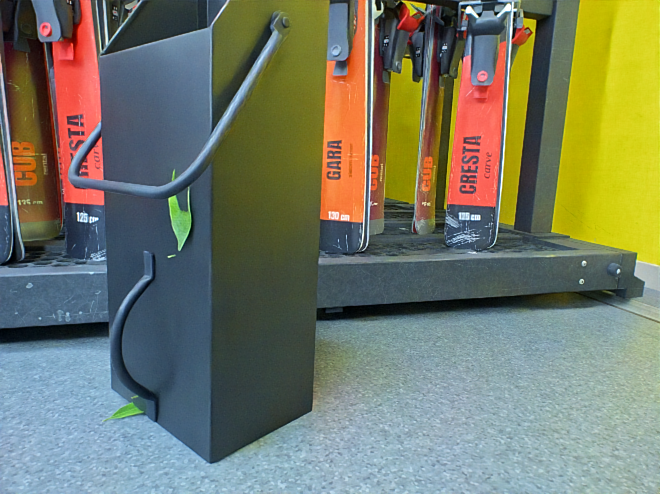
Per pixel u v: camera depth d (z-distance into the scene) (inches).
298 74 16.37
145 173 16.94
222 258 15.07
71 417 18.67
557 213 52.84
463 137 35.41
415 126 84.80
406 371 23.77
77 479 15.16
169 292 16.65
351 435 18.09
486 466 16.52
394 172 93.78
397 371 23.73
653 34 41.58
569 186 51.09
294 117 16.54
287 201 16.88
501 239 41.18
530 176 41.55
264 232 16.27
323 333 28.54
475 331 29.76
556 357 26.14
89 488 14.78
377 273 29.22
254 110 15.17
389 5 37.58
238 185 15.13
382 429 18.57
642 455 17.46
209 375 15.46
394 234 42.92
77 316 24.53
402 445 17.57
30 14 30.61
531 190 41.47
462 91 34.74
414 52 41.70
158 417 18.16
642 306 35.14
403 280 29.86
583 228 49.42
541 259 32.80
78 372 22.46
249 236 15.79
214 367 15.48
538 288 33.20
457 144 35.65
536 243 40.21
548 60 39.18
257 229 16.01
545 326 31.13
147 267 17.28
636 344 28.49
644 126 42.60
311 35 16.56
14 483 14.89
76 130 27.49
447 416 19.68
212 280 14.90
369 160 32.09
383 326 30.10
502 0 32.31
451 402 20.84
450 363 24.89
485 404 20.77
